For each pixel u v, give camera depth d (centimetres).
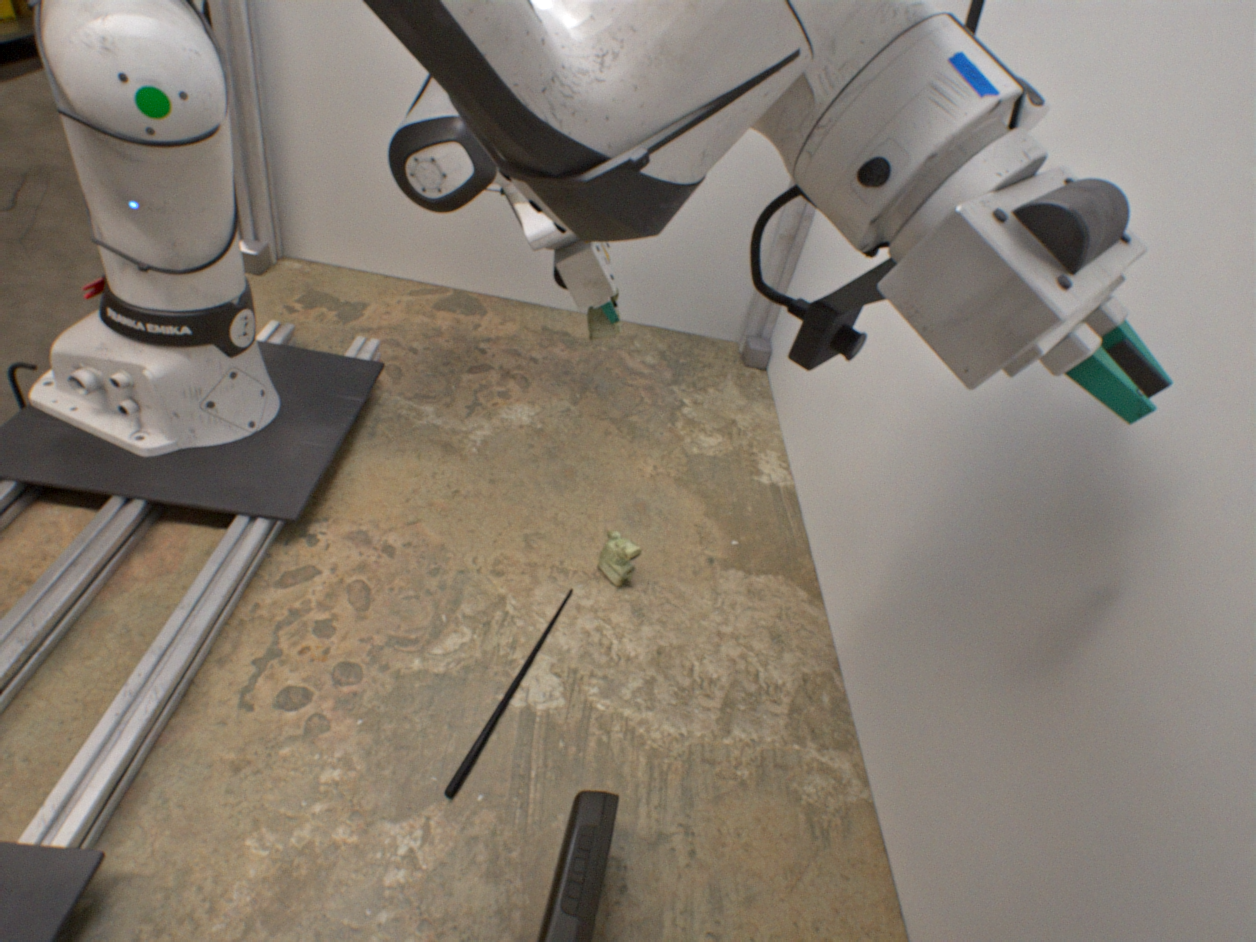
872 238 34.5
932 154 29.3
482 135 27.1
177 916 46.0
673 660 68.5
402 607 67.3
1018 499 48.9
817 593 79.2
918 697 57.0
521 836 53.6
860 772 63.1
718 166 105.1
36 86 357.1
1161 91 42.6
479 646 65.6
